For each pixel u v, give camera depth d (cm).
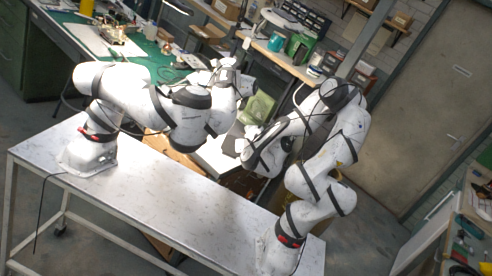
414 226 334.0
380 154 353.7
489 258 189.0
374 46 326.1
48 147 120.8
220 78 119.0
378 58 326.9
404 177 345.0
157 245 192.6
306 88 316.3
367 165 364.0
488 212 235.7
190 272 199.7
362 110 107.2
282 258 114.9
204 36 388.1
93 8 232.0
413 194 343.6
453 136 312.4
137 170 130.5
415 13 301.4
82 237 188.6
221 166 152.0
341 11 336.7
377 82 332.0
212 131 103.8
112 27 208.9
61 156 118.9
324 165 106.2
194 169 159.4
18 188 196.1
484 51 286.0
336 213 108.8
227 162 156.5
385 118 343.1
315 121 123.5
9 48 240.2
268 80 400.9
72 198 206.2
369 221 327.2
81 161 115.3
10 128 229.9
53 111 262.0
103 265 180.8
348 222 310.7
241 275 111.7
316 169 106.4
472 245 192.9
